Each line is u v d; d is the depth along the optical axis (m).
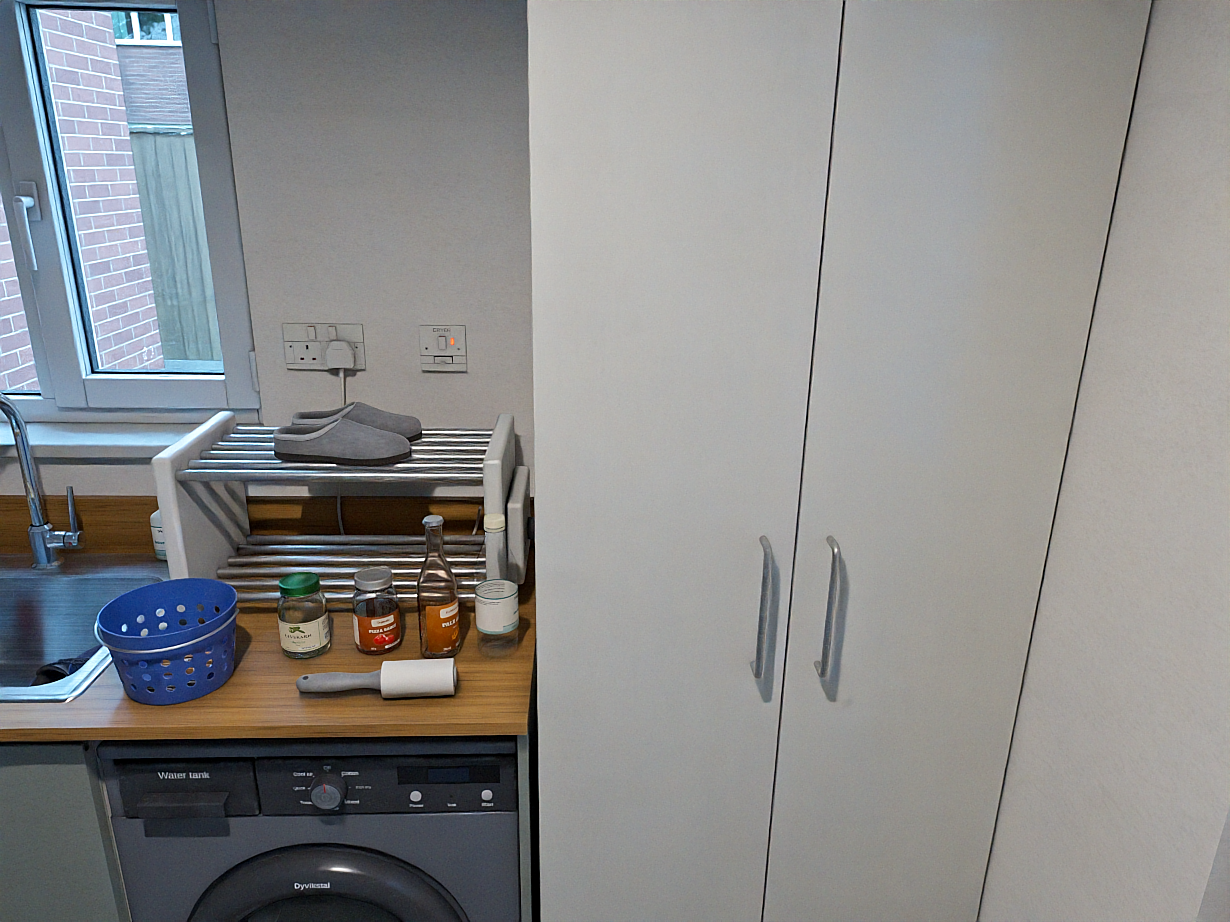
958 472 1.158
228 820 1.320
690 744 1.274
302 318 1.643
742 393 1.108
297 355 1.656
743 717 1.264
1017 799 1.294
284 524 1.750
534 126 0.994
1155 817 0.983
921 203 1.044
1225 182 0.880
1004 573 1.210
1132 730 1.025
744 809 1.317
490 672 1.347
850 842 1.347
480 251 1.620
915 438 1.139
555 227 1.031
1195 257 0.923
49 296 1.696
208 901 1.333
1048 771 1.209
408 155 1.561
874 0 0.970
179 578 1.434
